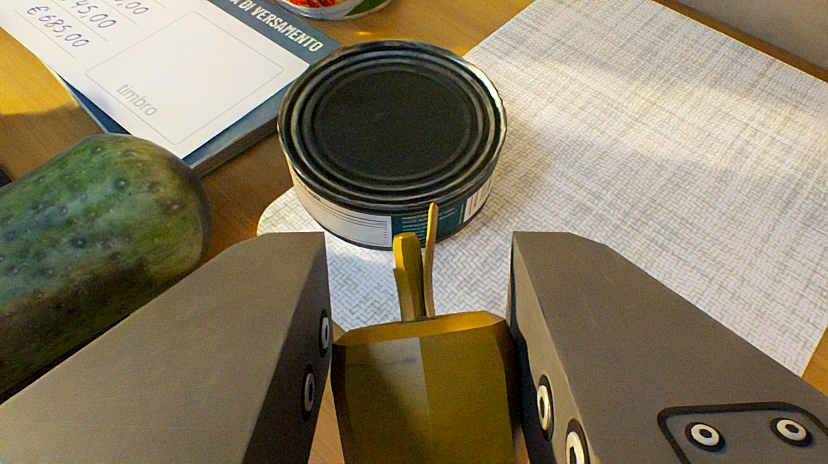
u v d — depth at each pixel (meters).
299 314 0.075
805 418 0.055
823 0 0.254
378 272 0.200
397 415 0.078
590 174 0.227
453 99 0.208
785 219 0.217
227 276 0.081
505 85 0.256
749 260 0.206
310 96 0.207
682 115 0.247
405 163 0.191
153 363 0.063
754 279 0.201
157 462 0.050
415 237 0.094
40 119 0.242
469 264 0.203
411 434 0.078
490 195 0.221
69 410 0.057
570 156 0.233
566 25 0.281
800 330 0.191
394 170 0.189
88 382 0.060
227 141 0.225
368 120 0.202
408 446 0.078
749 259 0.206
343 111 0.204
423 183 0.186
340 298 0.194
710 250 0.208
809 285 0.200
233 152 0.229
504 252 0.206
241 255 0.087
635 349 0.065
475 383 0.079
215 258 0.086
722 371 0.061
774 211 0.219
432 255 0.095
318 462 0.166
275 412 0.062
